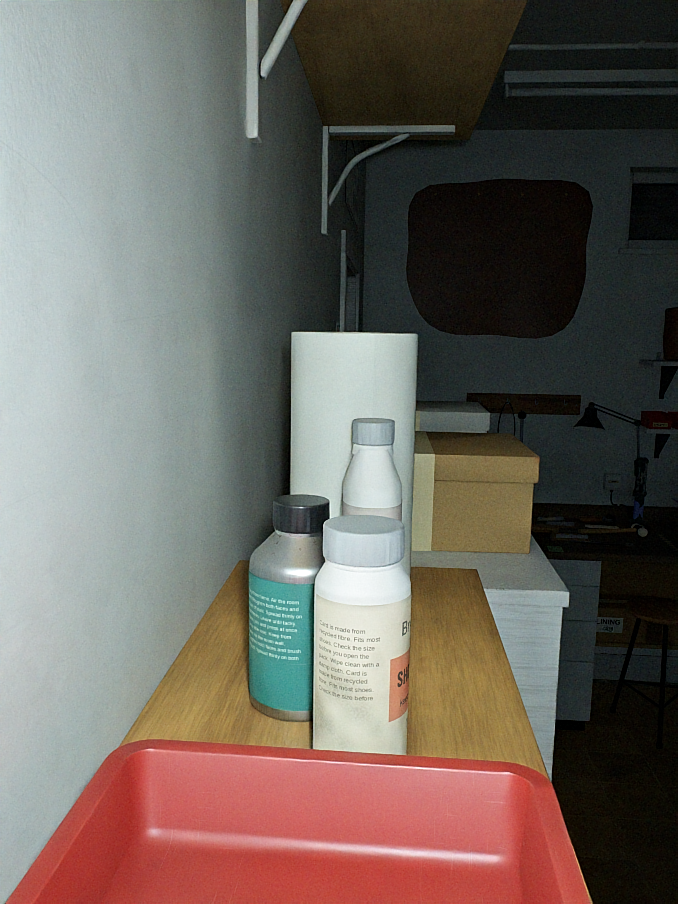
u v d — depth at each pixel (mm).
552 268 3846
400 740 395
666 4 2283
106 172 405
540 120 3587
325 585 383
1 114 296
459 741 449
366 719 382
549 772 873
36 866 275
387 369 617
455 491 962
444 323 3923
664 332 3751
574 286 3851
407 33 1067
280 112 999
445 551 975
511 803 337
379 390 617
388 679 383
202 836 351
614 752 3473
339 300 2204
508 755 435
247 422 826
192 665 543
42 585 342
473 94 1345
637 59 2754
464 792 340
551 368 3935
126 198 436
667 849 2831
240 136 748
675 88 2867
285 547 460
